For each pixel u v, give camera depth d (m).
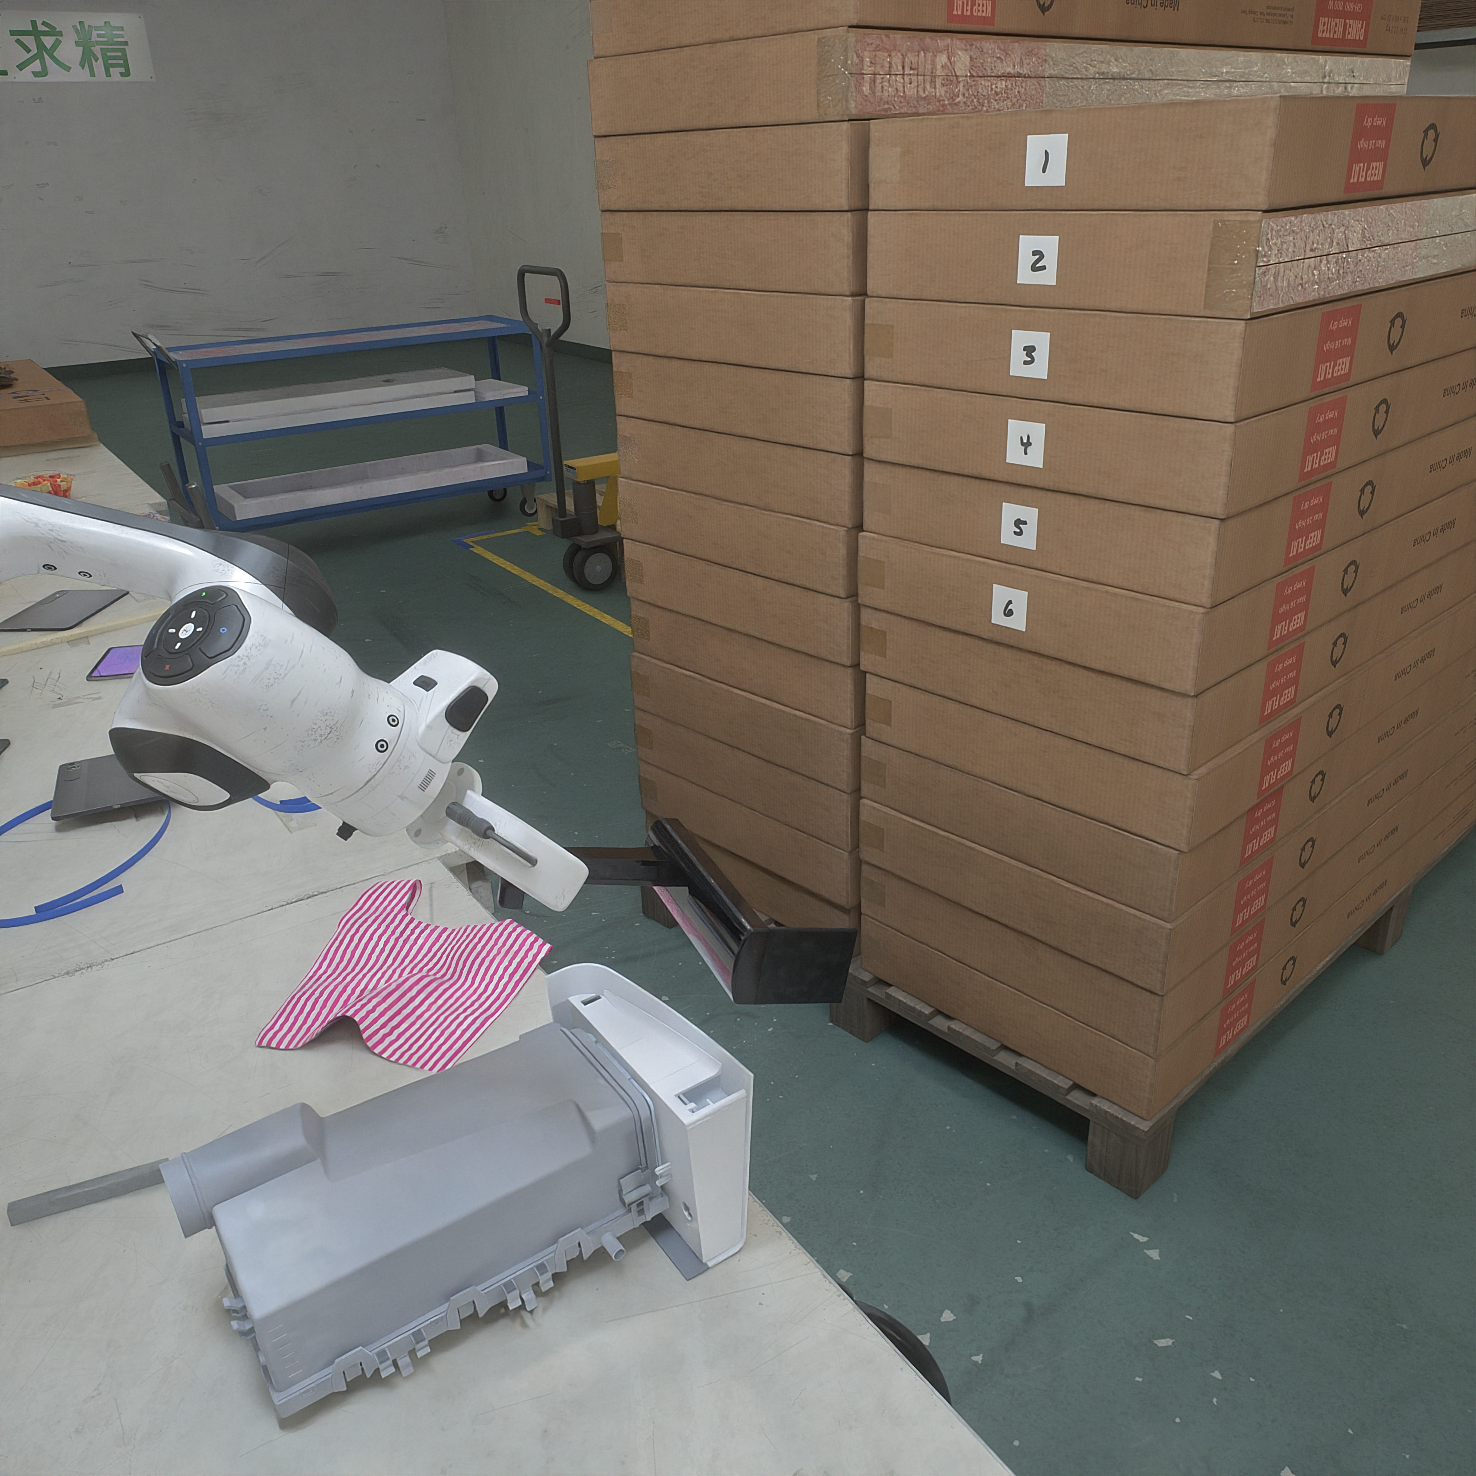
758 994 0.862
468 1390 0.942
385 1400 0.937
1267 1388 1.728
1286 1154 2.125
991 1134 2.193
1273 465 1.660
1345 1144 2.141
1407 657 2.220
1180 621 1.684
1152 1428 1.681
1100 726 1.838
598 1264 1.045
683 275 2.180
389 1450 0.900
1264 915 2.098
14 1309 1.024
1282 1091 2.266
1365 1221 1.988
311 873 1.647
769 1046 2.431
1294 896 2.170
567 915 2.881
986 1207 2.042
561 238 10.966
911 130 1.774
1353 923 2.435
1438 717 2.461
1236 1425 1.680
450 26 11.727
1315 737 2.019
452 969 1.429
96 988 1.429
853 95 1.824
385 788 0.787
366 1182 0.949
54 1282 1.048
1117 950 1.931
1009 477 1.821
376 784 0.783
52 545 0.807
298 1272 0.898
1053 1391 1.736
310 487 5.928
